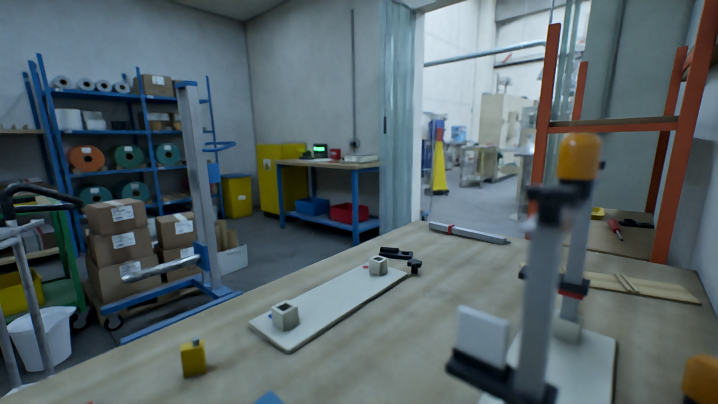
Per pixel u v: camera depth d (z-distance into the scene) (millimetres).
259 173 4593
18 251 1105
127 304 2014
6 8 3156
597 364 447
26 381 1602
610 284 685
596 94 2268
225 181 4563
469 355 314
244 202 4730
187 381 445
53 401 420
